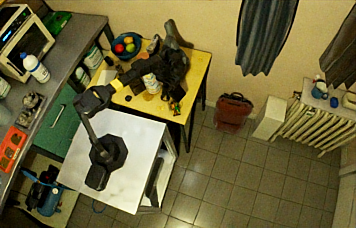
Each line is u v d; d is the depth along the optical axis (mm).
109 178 1032
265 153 1764
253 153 1773
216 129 1819
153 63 829
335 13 751
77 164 1072
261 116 1587
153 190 1535
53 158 1240
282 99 1469
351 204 1305
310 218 1508
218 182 1703
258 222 1547
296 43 999
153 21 1244
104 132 1134
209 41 1242
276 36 955
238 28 1019
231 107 1541
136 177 1026
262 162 1736
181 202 1662
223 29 1116
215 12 1029
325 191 1579
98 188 976
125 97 1211
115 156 1032
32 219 1560
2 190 883
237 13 985
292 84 1294
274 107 1450
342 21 766
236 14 992
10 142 986
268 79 1349
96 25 1273
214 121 1772
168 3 1077
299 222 1508
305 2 778
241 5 890
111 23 1383
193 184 1713
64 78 1127
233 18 1022
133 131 1124
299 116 1379
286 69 1199
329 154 1700
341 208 1413
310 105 1113
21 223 1347
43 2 1358
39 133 1063
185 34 1259
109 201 986
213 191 1678
